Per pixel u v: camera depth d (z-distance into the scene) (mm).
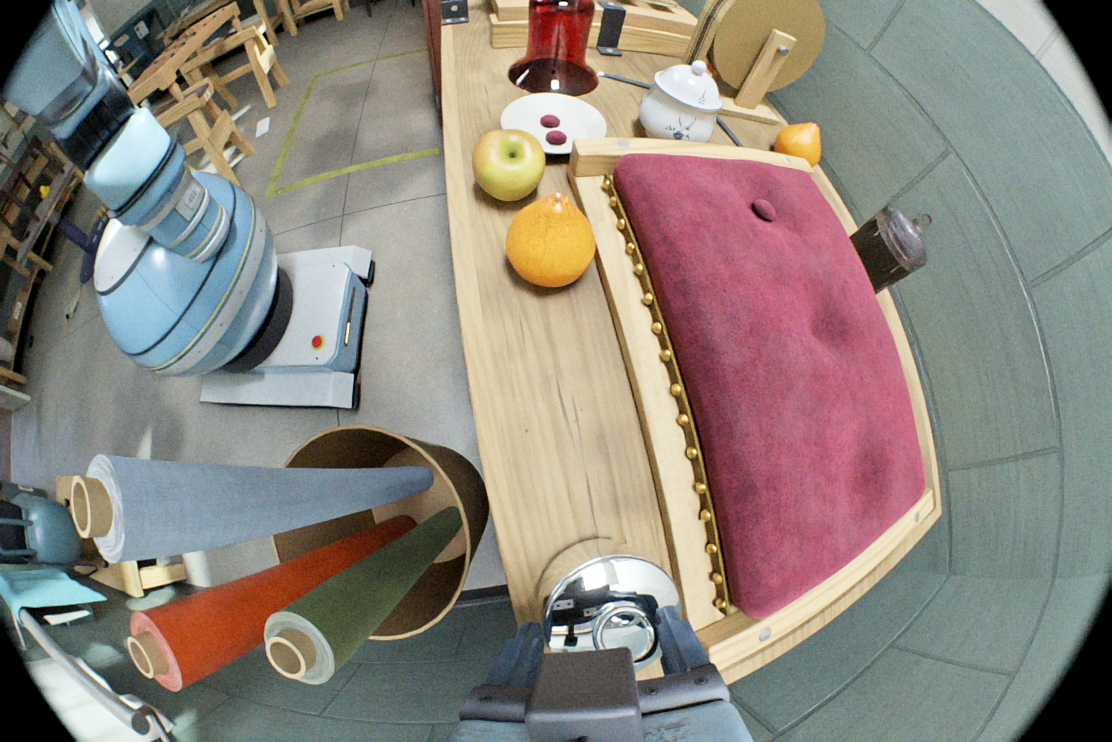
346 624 220
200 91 739
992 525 176
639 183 272
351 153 1336
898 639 200
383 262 1173
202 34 648
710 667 87
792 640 219
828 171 426
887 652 194
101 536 76
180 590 625
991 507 186
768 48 309
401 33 1775
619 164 287
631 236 288
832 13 260
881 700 133
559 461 259
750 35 307
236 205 540
